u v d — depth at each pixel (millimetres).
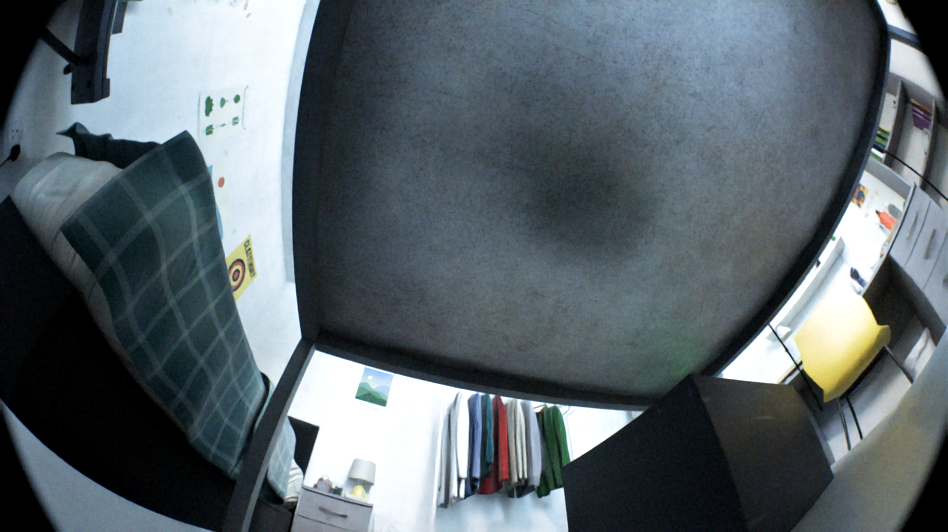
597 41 330
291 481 1114
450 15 318
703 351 740
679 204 474
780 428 201
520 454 1647
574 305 622
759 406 224
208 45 763
